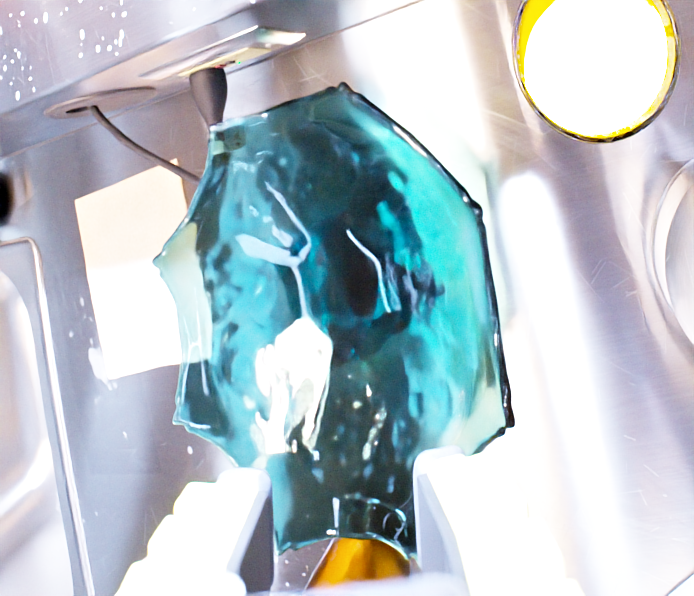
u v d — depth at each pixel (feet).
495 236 1.033
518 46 0.730
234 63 1.062
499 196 1.041
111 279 1.383
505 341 0.995
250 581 0.229
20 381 2.193
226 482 0.282
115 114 1.452
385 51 1.177
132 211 1.384
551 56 0.712
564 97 0.698
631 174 0.953
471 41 1.106
